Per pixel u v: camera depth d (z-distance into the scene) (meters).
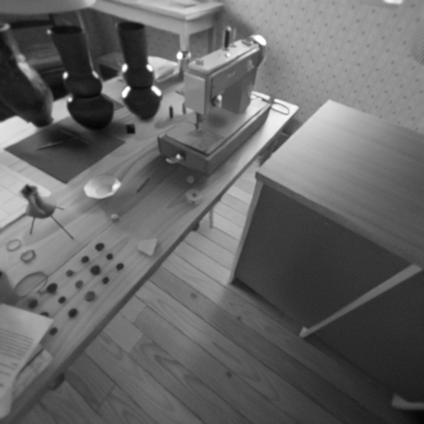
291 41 1.902
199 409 0.980
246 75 0.786
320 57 1.863
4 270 0.531
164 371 1.054
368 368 0.990
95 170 0.754
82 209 0.653
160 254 0.583
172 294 1.272
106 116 0.843
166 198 0.700
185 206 0.685
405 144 0.815
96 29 2.897
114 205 0.670
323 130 0.836
